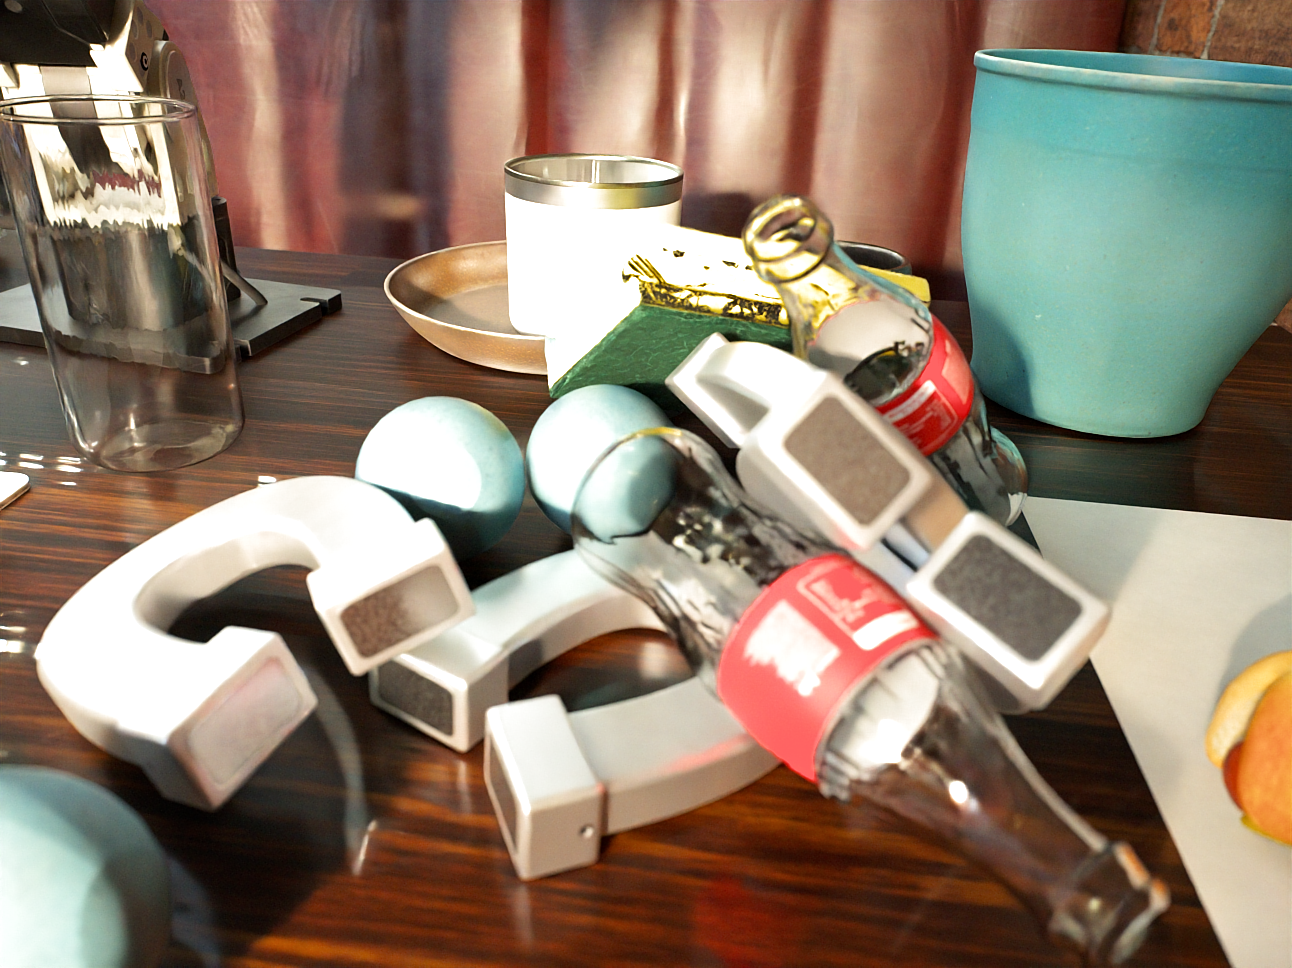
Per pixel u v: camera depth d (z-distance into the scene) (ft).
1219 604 1.165
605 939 0.729
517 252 1.741
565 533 1.250
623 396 1.125
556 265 1.694
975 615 0.703
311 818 0.819
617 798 0.783
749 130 3.370
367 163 3.568
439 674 0.865
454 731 0.882
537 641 0.965
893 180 3.373
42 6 1.414
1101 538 1.293
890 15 3.203
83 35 1.467
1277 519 1.367
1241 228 1.345
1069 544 1.276
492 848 0.800
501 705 0.917
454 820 0.824
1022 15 3.161
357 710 0.939
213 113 3.566
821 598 0.749
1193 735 0.956
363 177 3.587
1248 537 1.313
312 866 0.776
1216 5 2.692
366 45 3.423
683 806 0.822
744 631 0.765
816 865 0.798
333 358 1.759
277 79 3.528
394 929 0.729
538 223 1.676
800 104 3.332
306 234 3.699
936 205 3.400
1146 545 1.282
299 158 3.607
